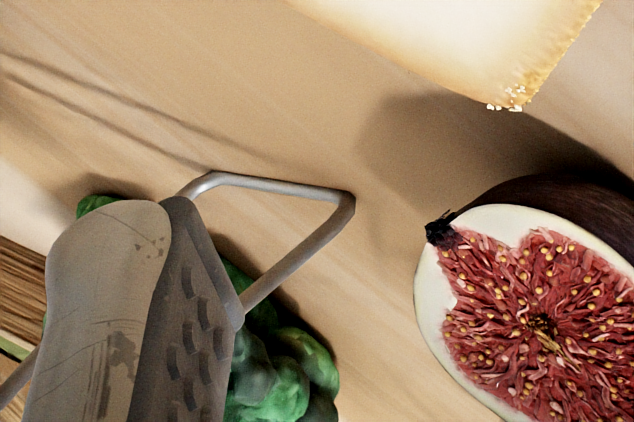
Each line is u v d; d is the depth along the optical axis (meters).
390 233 0.350
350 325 0.416
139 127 0.385
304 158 0.343
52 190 0.471
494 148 0.289
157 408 0.125
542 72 0.221
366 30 0.239
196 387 0.132
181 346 0.132
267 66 0.316
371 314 0.400
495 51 0.224
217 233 0.416
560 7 0.206
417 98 0.291
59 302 0.134
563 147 0.274
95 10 0.342
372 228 0.354
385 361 0.424
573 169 0.279
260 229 0.395
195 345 0.133
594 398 0.277
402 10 0.229
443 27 0.226
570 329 0.271
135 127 0.387
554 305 0.270
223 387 0.141
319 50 0.297
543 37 0.214
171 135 0.377
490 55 0.225
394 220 0.343
